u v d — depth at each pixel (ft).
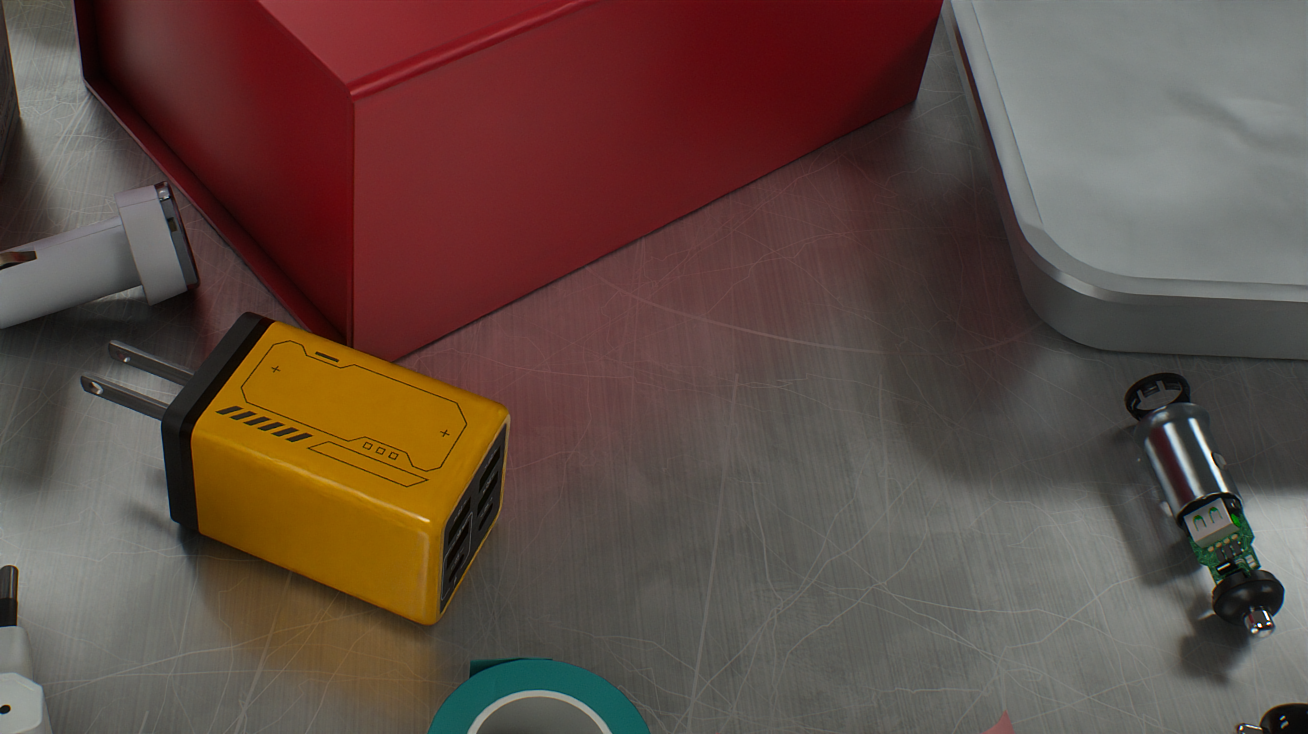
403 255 1.561
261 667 1.399
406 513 1.345
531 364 1.657
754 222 1.824
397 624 1.437
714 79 1.710
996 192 1.839
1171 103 2.005
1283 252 1.830
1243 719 1.424
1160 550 1.545
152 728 1.353
